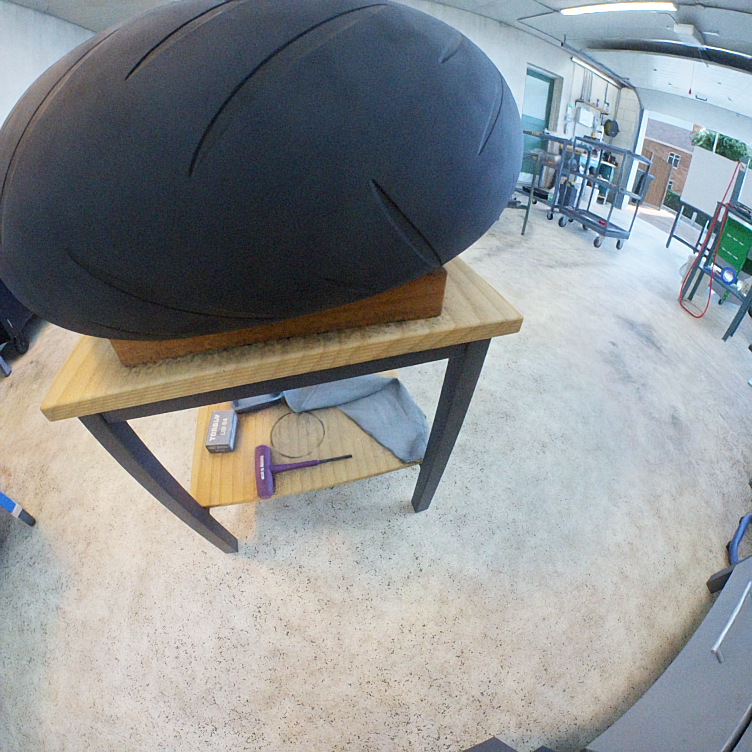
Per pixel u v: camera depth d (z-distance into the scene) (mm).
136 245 93
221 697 312
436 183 128
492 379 916
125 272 100
